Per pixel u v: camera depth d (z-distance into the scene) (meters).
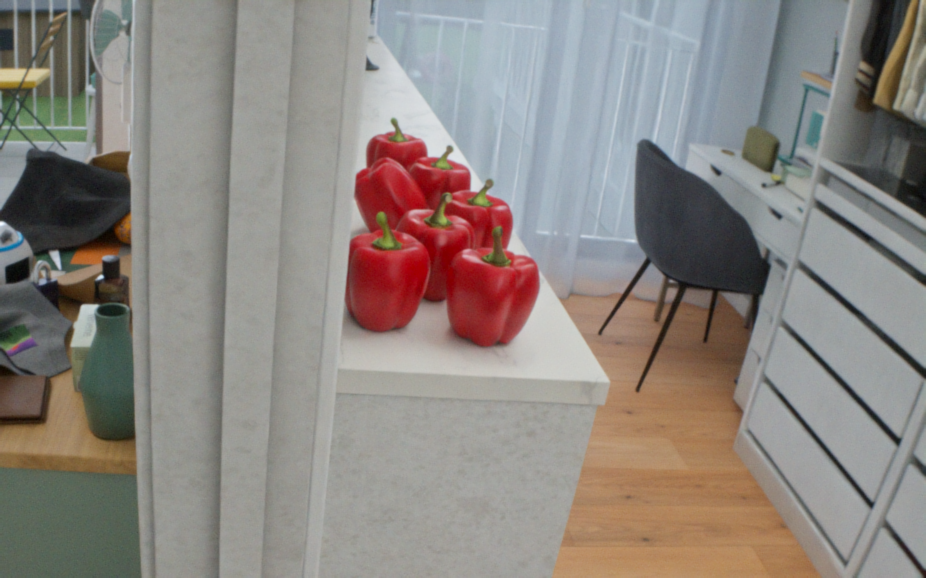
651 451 2.793
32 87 4.755
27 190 1.808
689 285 2.997
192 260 0.510
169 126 0.472
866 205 2.155
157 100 0.465
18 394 1.212
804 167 2.996
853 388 2.184
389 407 0.839
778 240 2.702
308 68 0.459
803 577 2.271
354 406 0.837
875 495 2.063
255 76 0.449
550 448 0.867
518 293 0.835
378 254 0.839
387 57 2.375
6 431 1.157
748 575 2.274
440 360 0.842
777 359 2.585
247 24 0.436
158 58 0.454
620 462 2.726
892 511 1.984
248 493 0.574
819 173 2.362
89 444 1.147
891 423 2.012
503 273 0.822
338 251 0.520
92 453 1.130
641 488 2.609
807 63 3.262
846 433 2.208
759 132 3.093
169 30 0.447
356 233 1.122
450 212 0.992
